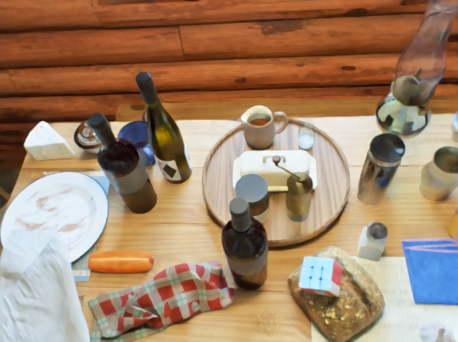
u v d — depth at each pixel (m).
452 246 0.874
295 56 1.432
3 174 2.071
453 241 0.871
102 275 0.936
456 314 0.815
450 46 1.345
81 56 1.452
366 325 0.787
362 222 0.937
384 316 0.827
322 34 1.327
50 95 1.687
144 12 1.287
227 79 1.514
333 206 0.921
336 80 1.484
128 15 1.300
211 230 0.966
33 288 0.917
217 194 0.968
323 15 1.279
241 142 1.038
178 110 1.569
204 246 0.947
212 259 0.928
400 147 0.812
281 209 0.930
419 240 0.896
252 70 1.478
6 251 0.961
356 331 0.780
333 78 1.477
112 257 0.921
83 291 0.921
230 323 0.852
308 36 1.335
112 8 1.282
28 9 1.308
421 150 1.018
